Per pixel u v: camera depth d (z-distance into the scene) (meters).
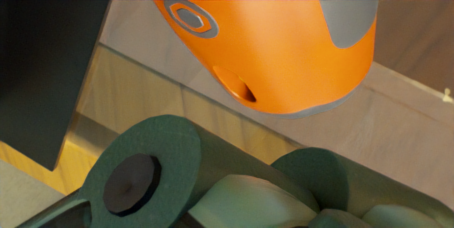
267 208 0.071
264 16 0.128
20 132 0.272
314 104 0.146
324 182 0.084
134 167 0.078
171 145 0.077
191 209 0.073
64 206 0.082
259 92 0.142
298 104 0.145
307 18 0.129
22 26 0.221
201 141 0.075
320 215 0.068
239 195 0.073
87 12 0.201
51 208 0.084
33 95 0.248
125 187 0.078
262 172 0.079
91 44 0.211
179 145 0.076
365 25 0.137
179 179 0.074
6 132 0.277
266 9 0.127
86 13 0.202
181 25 0.135
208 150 0.075
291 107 0.145
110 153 0.082
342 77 0.142
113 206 0.077
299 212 0.071
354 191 0.082
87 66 0.220
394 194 0.085
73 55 0.219
